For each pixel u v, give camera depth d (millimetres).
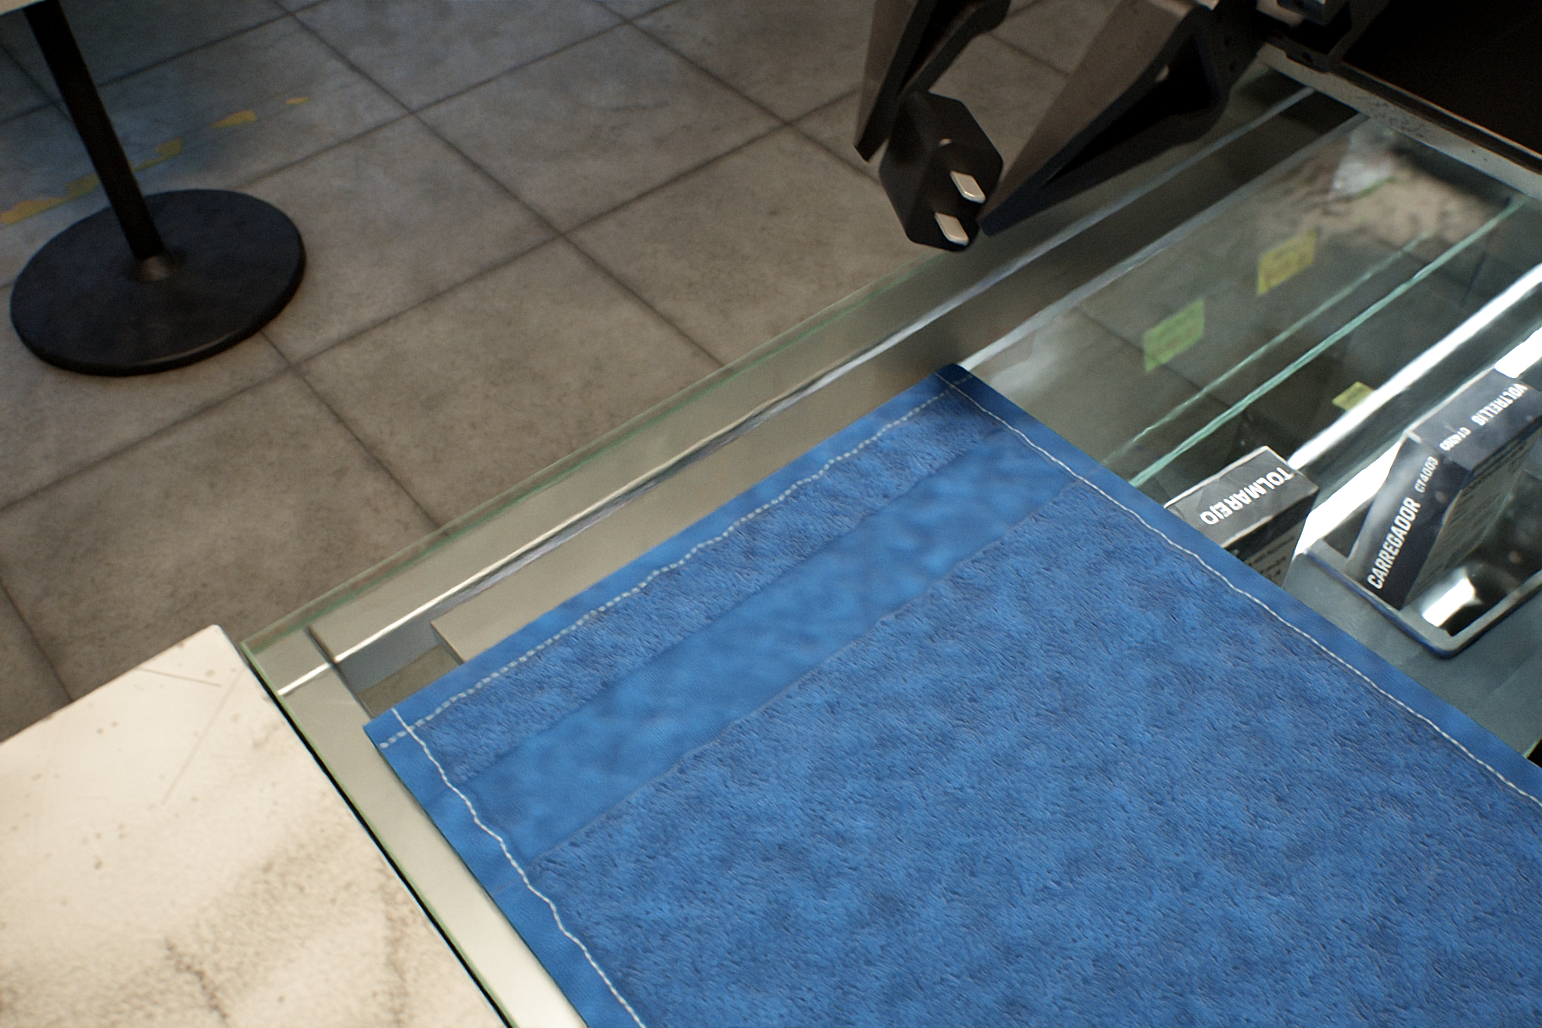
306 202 2186
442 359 1930
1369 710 386
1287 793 370
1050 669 398
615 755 383
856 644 406
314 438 1833
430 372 1913
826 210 2135
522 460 1795
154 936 355
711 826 368
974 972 339
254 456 1813
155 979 348
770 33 2490
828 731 386
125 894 363
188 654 415
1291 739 381
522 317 1985
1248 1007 332
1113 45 373
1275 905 349
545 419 1845
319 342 1961
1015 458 454
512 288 2030
